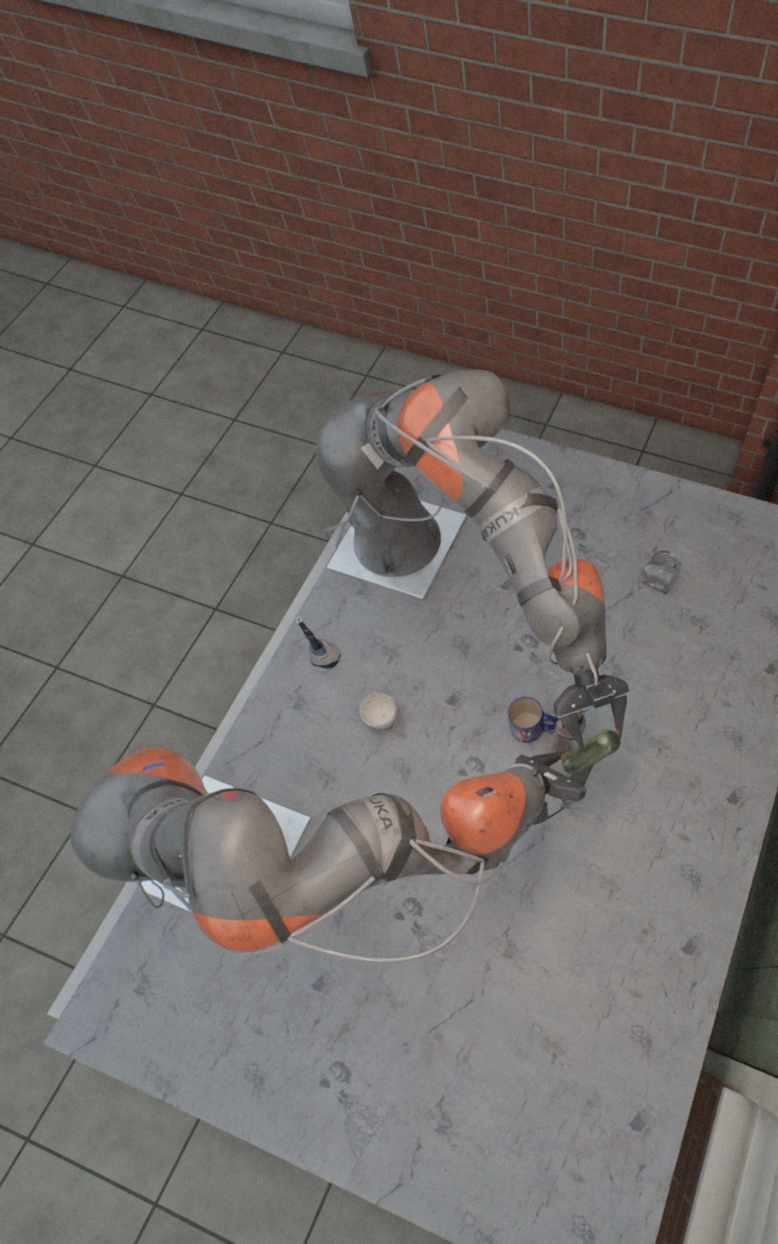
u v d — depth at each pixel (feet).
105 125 9.014
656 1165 4.306
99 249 11.033
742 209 7.047
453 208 8.174
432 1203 4.262
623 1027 4.609
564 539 3.731
